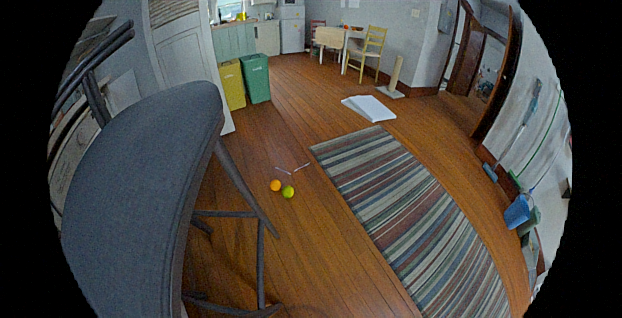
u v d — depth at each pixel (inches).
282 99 66.31
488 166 40.17
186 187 4.27
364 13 69.64
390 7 52.94
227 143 47.75
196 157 5.00
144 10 9.86
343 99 67.40
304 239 29.87
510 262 14.60
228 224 30.97
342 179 39.37
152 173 3.21
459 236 26.93
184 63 28.23
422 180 39.04
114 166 2.44
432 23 42.86
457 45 87.10
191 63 29.43
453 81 91.13
